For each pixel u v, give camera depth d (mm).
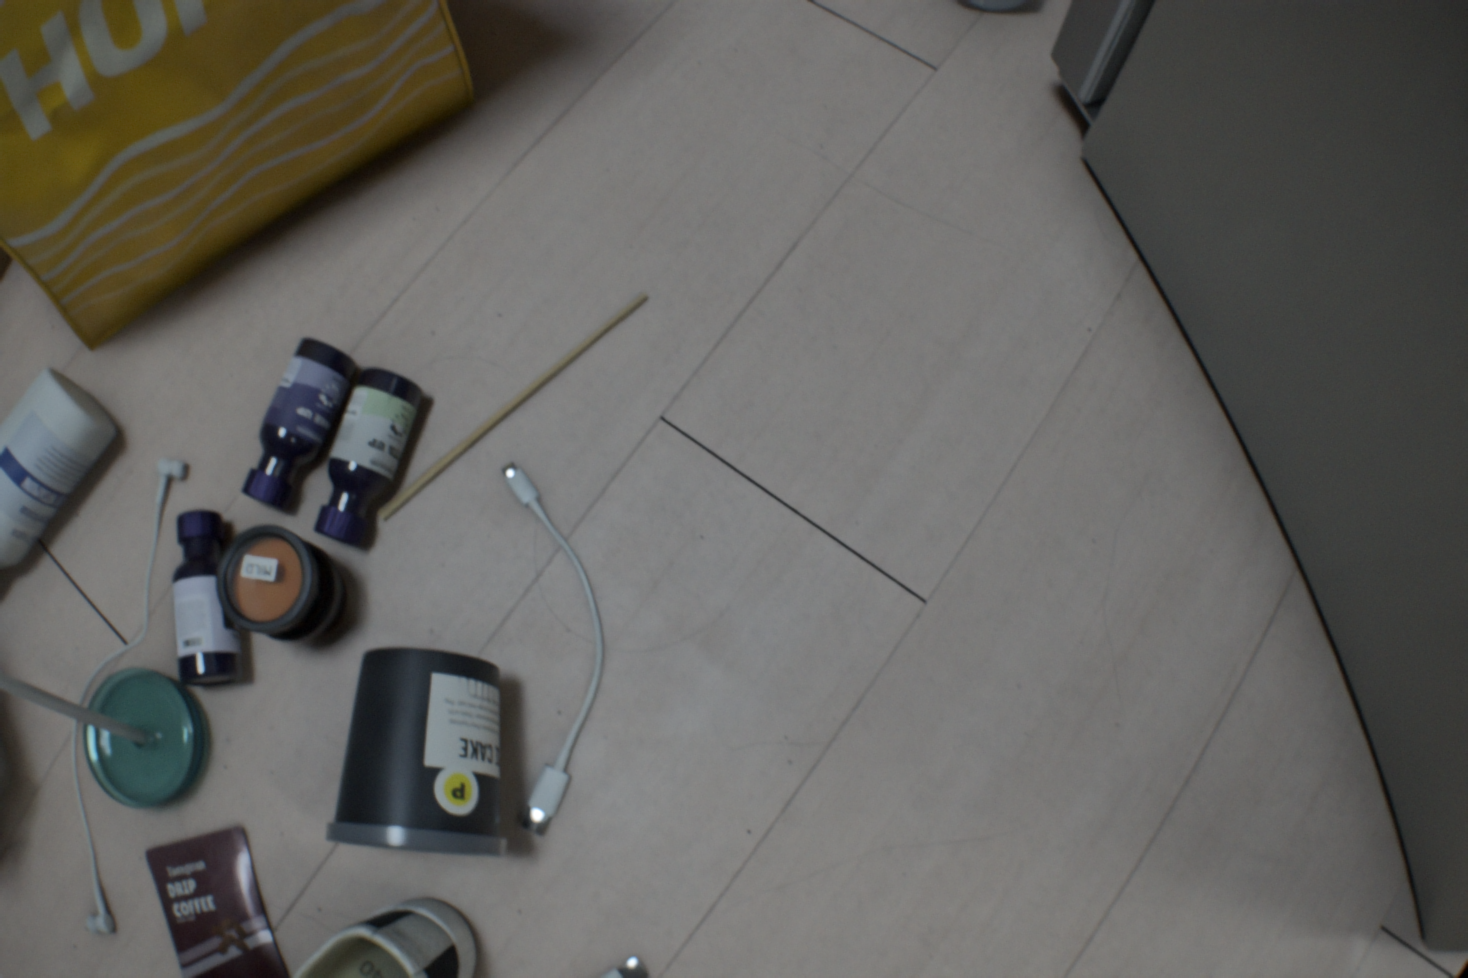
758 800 501
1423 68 298
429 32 534
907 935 479
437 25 535
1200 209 499
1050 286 583
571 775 506
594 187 608
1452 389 353
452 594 536
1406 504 409
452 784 435
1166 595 527
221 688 521
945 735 509
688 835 497
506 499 551
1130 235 593
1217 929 471
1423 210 334
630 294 586
